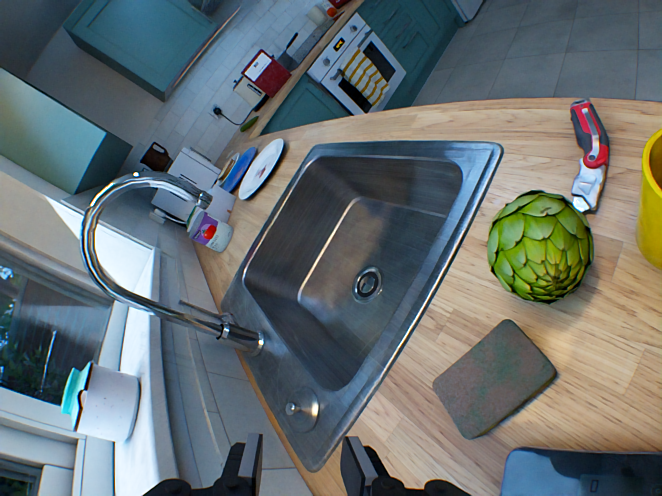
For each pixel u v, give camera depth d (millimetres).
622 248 188
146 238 905
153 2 1133
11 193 548
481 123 370
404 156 459
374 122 582
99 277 332
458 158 372
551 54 1317
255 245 721
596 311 188
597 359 173
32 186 597
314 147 733
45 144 673
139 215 1134
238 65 1795
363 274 654
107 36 1073
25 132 618
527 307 236
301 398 372
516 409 194
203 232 838
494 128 349
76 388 256
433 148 417
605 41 1046
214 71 1723
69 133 713
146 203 1493
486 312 264
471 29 2025
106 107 1420
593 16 1142
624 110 216
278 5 1771
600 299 189
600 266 199
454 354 269
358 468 95
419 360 293
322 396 359
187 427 304
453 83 1884
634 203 189
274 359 465
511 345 207
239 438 330
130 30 1130
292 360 433
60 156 717
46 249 652
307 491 295
